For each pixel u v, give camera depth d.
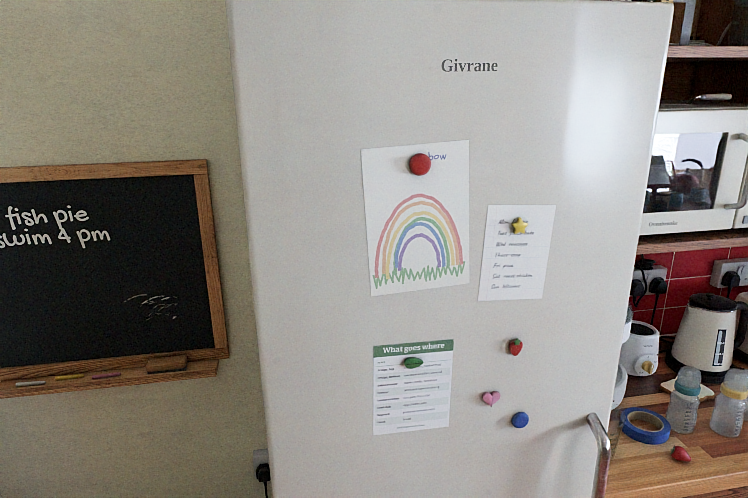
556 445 0.900
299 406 0.785
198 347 1.438
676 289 1.686
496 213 0.737
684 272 1.670
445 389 0.816
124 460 1.523
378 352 0.773
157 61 1.209
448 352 0.795
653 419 1.296
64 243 1.286
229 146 1.299
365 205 0.698
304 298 0.729
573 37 0.678
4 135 1.199
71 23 1.154
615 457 1.190
